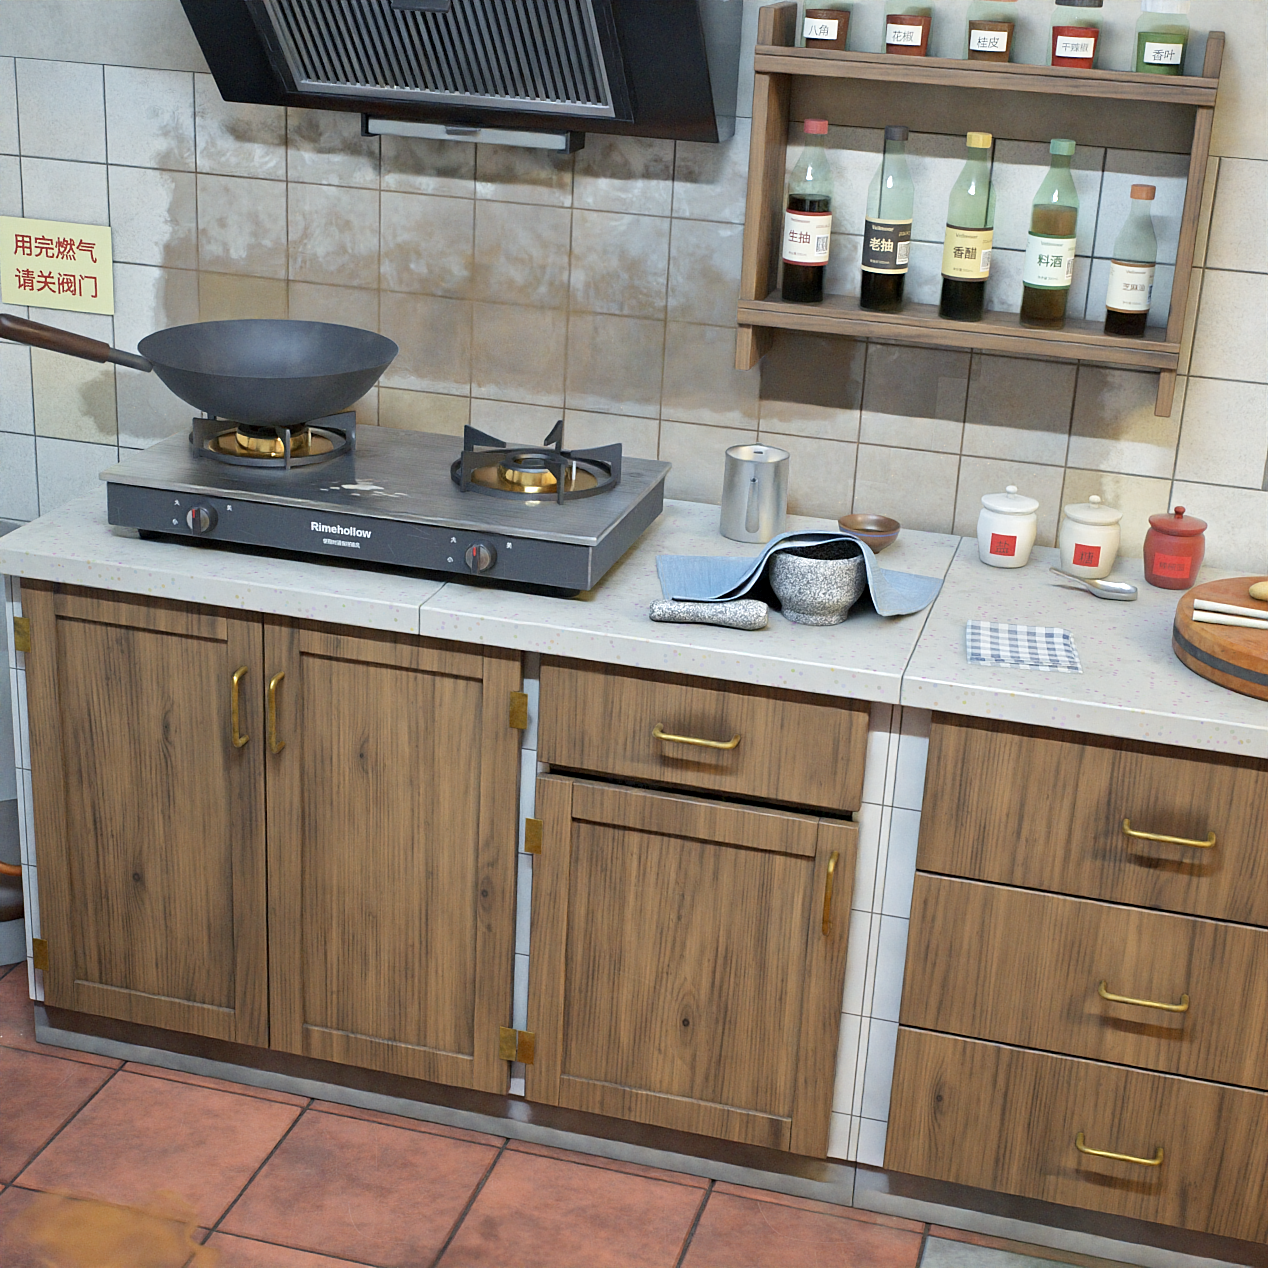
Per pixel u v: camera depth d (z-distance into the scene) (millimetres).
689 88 2790
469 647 2661
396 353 2904
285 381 2740
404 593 2684
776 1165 2835
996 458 3023
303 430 2936
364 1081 2971
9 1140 2874
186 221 3236
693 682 2594
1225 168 2810
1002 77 2680
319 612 2681
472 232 3119
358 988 2890
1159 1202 2663
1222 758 2447
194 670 2789
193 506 2750
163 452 2891
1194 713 2432
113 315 3327
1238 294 2860
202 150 3191
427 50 2832
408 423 3250
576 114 2872
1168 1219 2667
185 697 2807
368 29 2834
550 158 3052
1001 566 2905
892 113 2903
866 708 2544
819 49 2730
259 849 2848
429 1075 2898
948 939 2618
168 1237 2690
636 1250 2717
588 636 2591
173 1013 2981
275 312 3247
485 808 2733
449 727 2715
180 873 2905
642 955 2752
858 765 2572
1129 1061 2608
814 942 2670
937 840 2578
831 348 3033
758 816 2632
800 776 2598
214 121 3170
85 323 3342
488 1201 2799
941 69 2697
